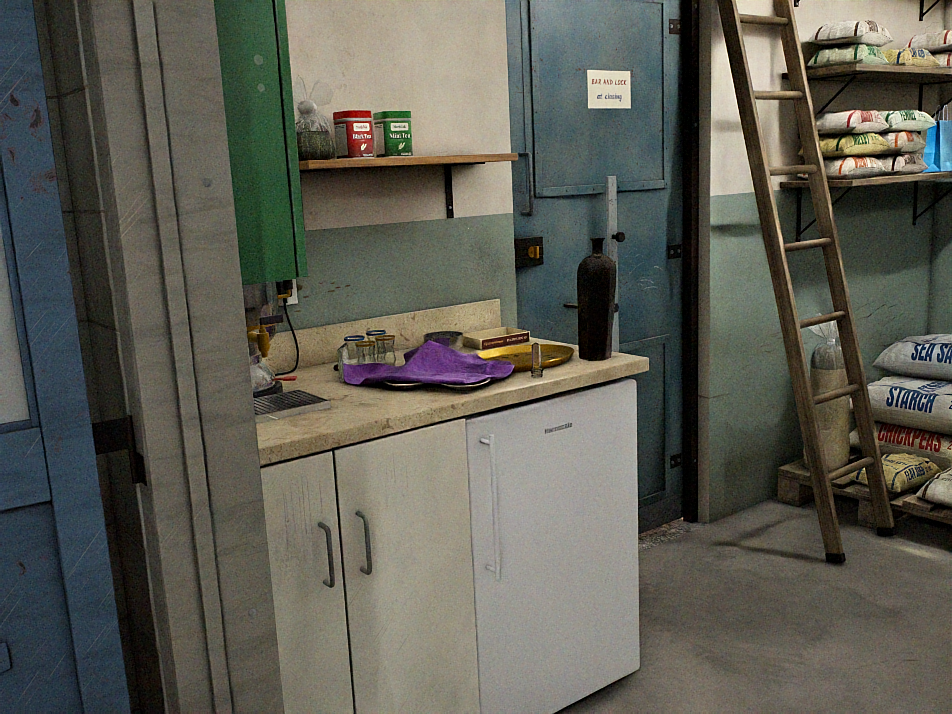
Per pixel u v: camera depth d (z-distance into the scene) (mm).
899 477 3335
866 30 3270
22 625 1093
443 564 1974
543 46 2830
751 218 3427
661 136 3204
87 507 1103
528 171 2808
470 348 2512
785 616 2787
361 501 1824
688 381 3432
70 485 1089
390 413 1869
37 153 1018
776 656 2567
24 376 1051
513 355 2369
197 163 1123
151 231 1100
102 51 1040
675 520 3574
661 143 3208
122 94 1059
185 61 1097
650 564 3194
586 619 2300
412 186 2503
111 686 1151
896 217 4051
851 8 3633
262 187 1246
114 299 1152
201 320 1152
